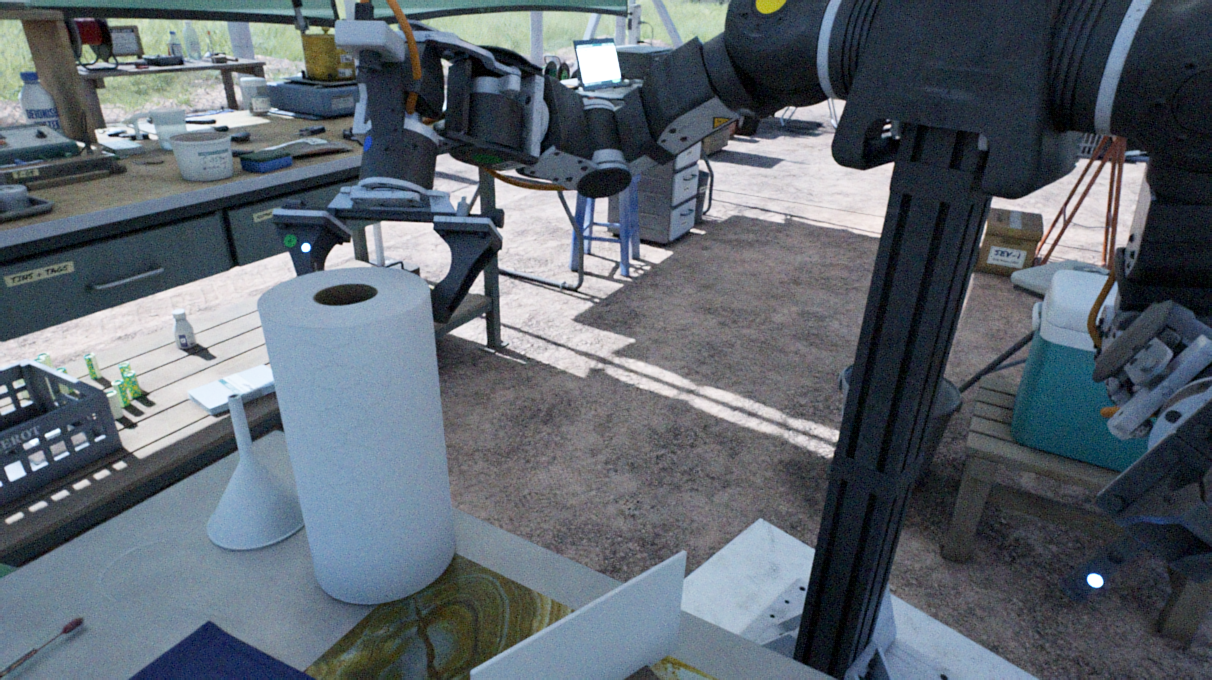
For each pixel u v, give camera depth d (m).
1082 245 3.970
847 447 0.686
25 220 1.266
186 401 1.856
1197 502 0.243
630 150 0.715
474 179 4.849
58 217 1.288
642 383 2.440
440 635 0.521
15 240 1.231
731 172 5.290
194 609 0.538
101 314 2.783
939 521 1.851
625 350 2.657
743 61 0.610
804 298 3.163
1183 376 0.386
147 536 0.605
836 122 6.965
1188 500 0.252
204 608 0.539
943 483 1.996
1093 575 0.331
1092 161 3.493
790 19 0.574
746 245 3.794
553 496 1.888
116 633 0.517
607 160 0.704
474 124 0.614
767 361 2.615
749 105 0.666
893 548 0.743
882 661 0.803
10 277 1.262
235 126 2.089
